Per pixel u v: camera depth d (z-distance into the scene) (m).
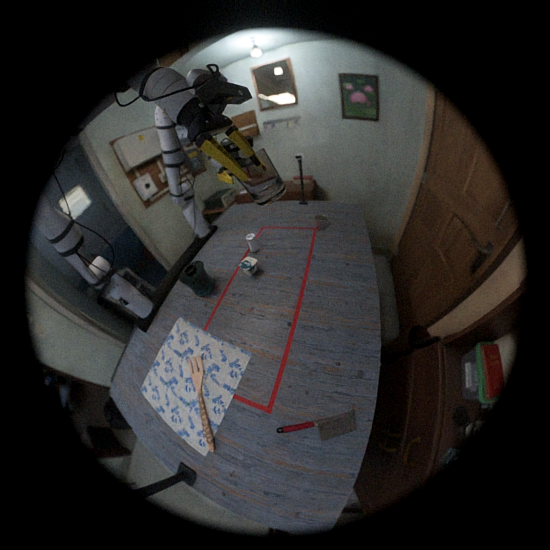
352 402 0.284
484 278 0.275
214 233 0.900
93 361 0.547
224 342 0.451
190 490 0.424
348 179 1.117
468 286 0.376
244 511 0.113
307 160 1.103
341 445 0.220
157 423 0.285
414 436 0.229
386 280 1.393
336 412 0.278
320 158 1.051
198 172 1.290
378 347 0.352
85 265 0.244
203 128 0.139
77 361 0.420
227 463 0.219
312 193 1.099
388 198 1.088
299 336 0.425
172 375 0.394
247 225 0.871
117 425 0.590
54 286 0.376
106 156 0.435
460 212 0.400
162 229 1.113
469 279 0.371
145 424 0.276
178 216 1.245
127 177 0.659
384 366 0.688
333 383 0.326
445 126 0.266
